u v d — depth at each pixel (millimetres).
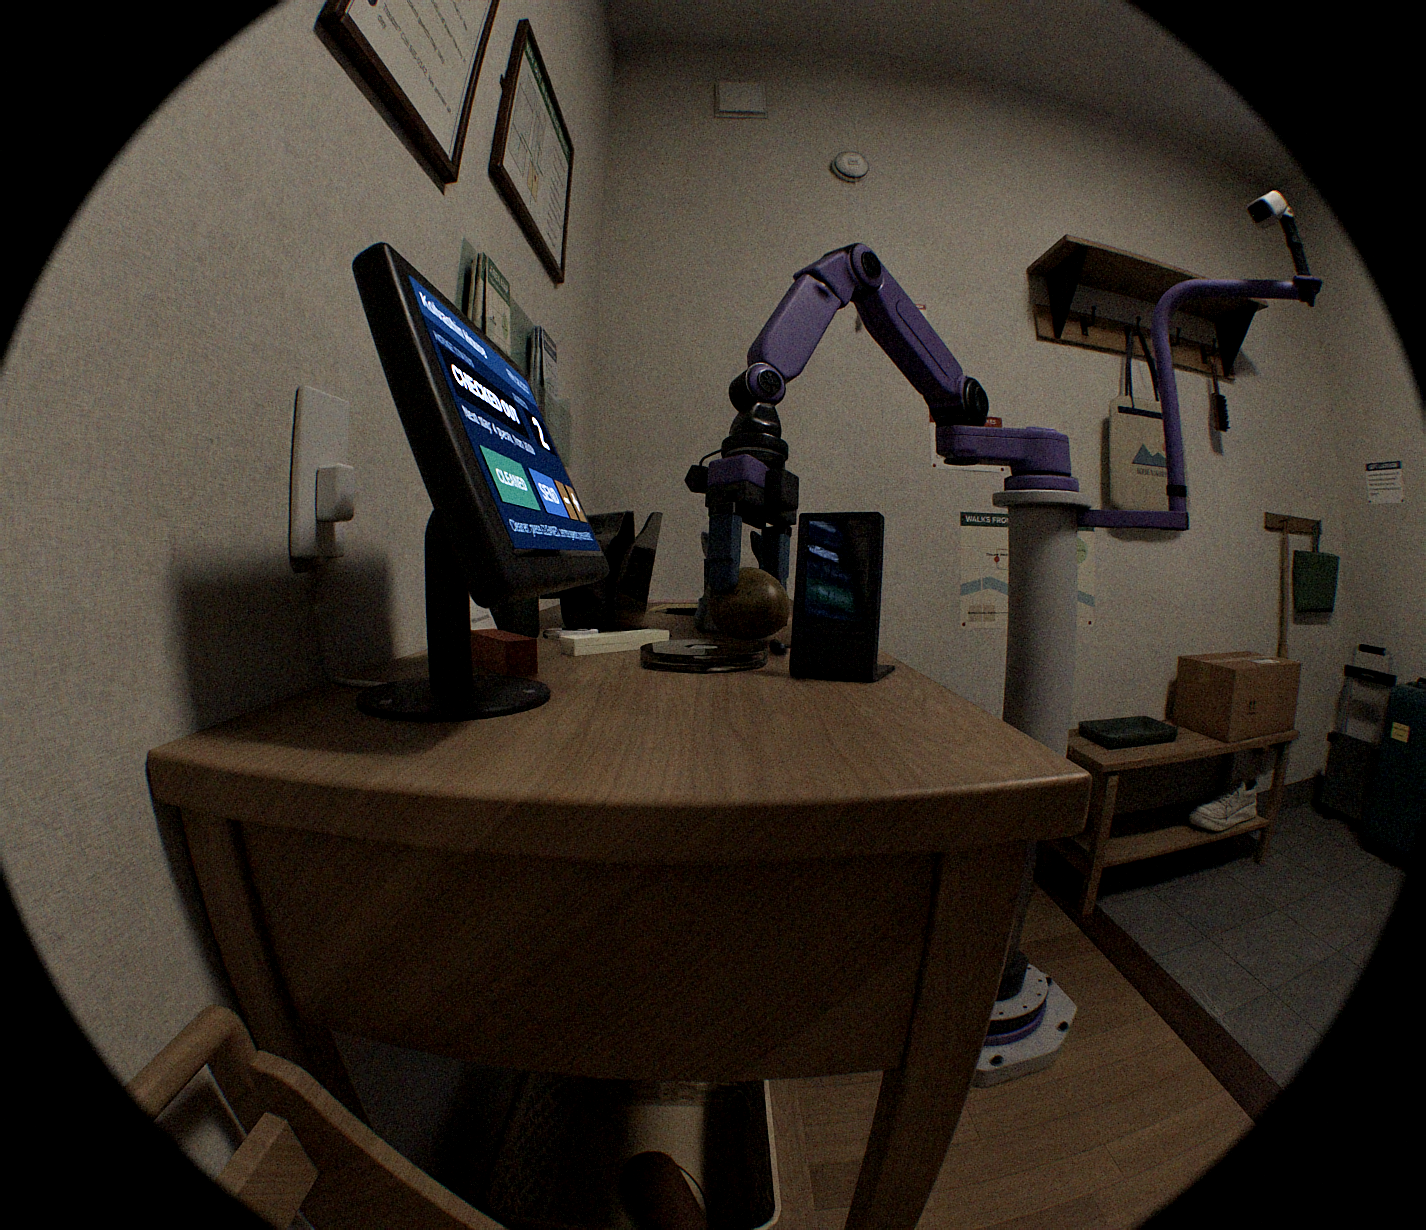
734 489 666
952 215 1602
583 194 1337
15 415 145
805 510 1682
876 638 458
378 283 255
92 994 161
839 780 257
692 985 273
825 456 1670
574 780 260
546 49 857
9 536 152
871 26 1379
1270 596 1685
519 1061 279
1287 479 1649
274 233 322
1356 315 1313
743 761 286
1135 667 1709
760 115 1568
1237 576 1682
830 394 1656
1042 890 1608
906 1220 284
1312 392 1615
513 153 773
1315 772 1740
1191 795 1744
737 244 1621
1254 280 679
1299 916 1083
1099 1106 753
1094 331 1606
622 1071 279
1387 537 1381
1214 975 1008
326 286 406
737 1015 275
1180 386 1633
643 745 312
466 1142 564
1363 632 1543
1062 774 244
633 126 1585
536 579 302
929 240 1612
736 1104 708
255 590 361
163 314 237
